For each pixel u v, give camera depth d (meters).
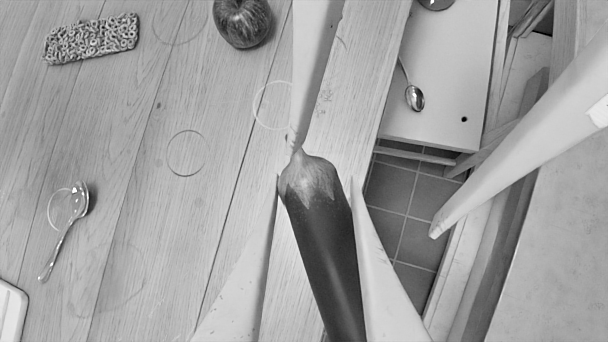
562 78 0.081
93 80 0.509
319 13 0.093
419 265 1.098
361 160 0.422
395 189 1.139
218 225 0.445
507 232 0.834
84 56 0.507
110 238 0.472
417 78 0.715
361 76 0.434
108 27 0.500
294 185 0.167
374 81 0.430
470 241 0.941
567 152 0.545
